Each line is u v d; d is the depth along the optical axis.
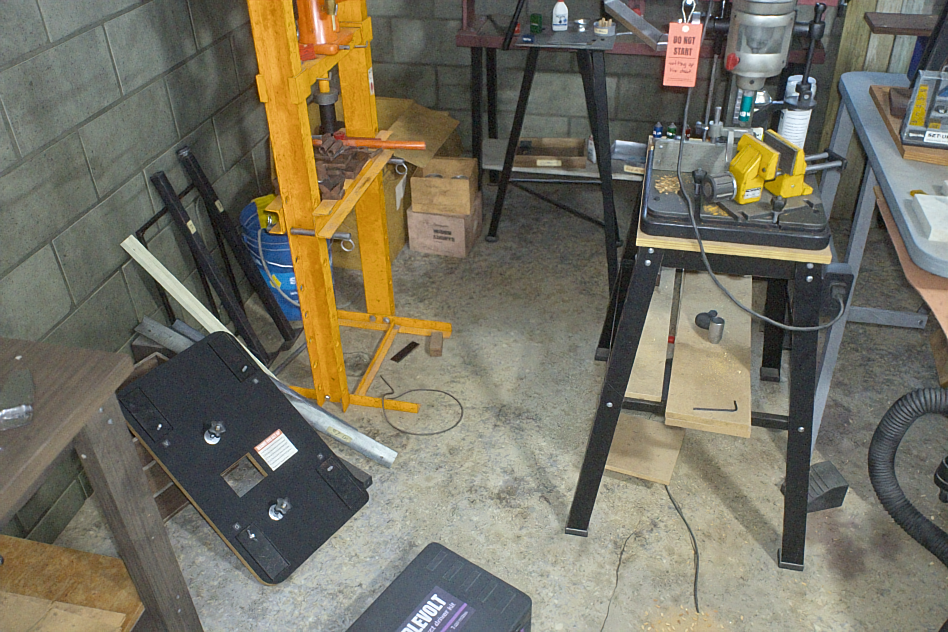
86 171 2.013
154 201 2.312
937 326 2.716
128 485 1.462
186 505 2.131
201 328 2.655
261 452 2.030
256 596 1.898
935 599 1.843
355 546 2.014
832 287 1.617
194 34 2.420
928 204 1.461
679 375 1.854
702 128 1.719
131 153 2.184
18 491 1.147
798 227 1.589
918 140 1.677
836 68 3.078
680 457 2.241
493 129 3.514
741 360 1.894
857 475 2.168
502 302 2.896
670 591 1.883
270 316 2.857
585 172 3.235
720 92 3.357
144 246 2.259
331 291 2.205
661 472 2.097
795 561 1.908
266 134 2.950
